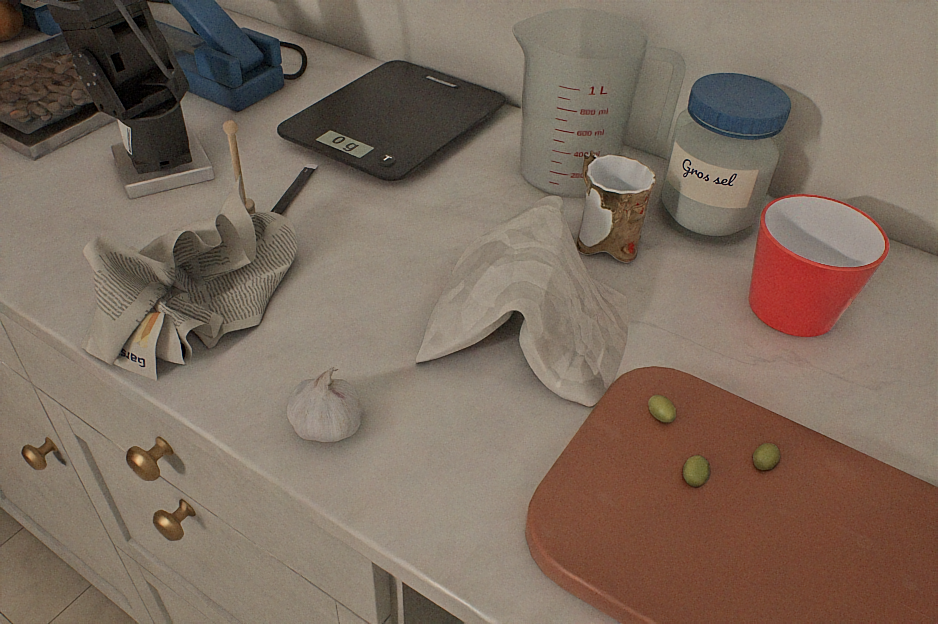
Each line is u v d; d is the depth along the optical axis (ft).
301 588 2.228
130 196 2.507
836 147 2.448
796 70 2.386
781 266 2.013
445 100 2.940
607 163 2.336
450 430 1.875
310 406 1.757
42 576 4.547
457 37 3.031
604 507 1.654
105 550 3.506
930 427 1.925
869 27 2.203
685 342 2.119
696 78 2.583
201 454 2.068
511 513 1.712
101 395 2.273
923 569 1.565
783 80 2.425
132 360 1.956
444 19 3.017
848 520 1.646
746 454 1.767
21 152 2.689
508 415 1.914
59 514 3.788
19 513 4.342
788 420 1.844
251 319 2.098
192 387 1.946
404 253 2.359
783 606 1.500
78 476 3.012
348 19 3.290
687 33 2.514
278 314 2.148
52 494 3.613
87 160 2.679
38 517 4.177
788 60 2.383
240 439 1.834
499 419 1.904
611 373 2.010
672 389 1.905
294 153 2.747
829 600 1.511
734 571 1.553
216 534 2.398
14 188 2.546
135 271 2.022
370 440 1.845
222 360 2.016
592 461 1.740
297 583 2.223
